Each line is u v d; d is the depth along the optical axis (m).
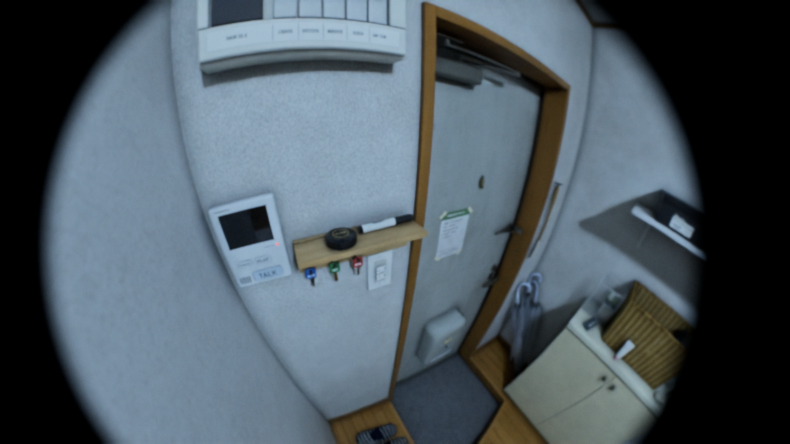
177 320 0.177
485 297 1.321
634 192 0.562
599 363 0.608
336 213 0.453
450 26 0.313
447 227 0.801
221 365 0.244
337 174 0.409
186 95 0.217
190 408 0.135
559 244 1.055
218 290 0.329
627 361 0.500
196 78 0.210
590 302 0.849
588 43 0.438
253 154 0.322
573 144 0.739
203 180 0.302
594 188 0.769
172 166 0.217
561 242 1.040
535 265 1.214
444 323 1.113
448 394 1.412
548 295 1.180
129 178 0.125
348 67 0.304
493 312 1.274
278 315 0.529
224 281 0.372
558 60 0.444
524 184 0.889
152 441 0.070
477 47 0.406
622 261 0.680
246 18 0.163
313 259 0.389
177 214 0.227
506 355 1.547
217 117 0.262
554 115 0.627
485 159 0.705
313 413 0.813
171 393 0.120
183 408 0.125
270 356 0.538
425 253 0.824
